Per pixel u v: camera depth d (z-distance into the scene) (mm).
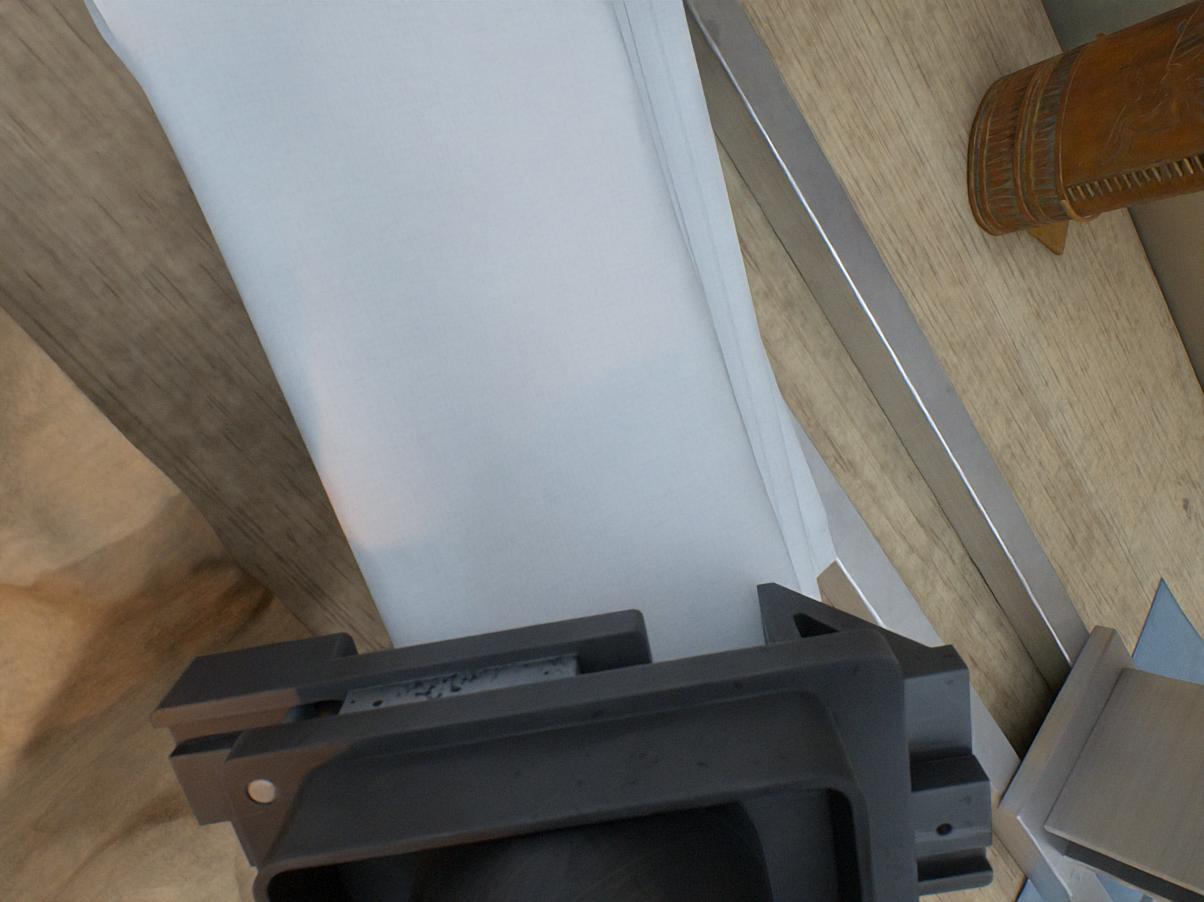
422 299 171
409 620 169
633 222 189
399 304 168
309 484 215
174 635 160
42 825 184
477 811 113
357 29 168
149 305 196
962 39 355
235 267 157
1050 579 358
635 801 109
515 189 182
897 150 334
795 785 108
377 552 167
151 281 196
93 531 133
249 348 207
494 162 180
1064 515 399
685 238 210
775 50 299
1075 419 403
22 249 183
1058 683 384
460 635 170
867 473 326
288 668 149
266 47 158
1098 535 415
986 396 366
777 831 134
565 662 140
